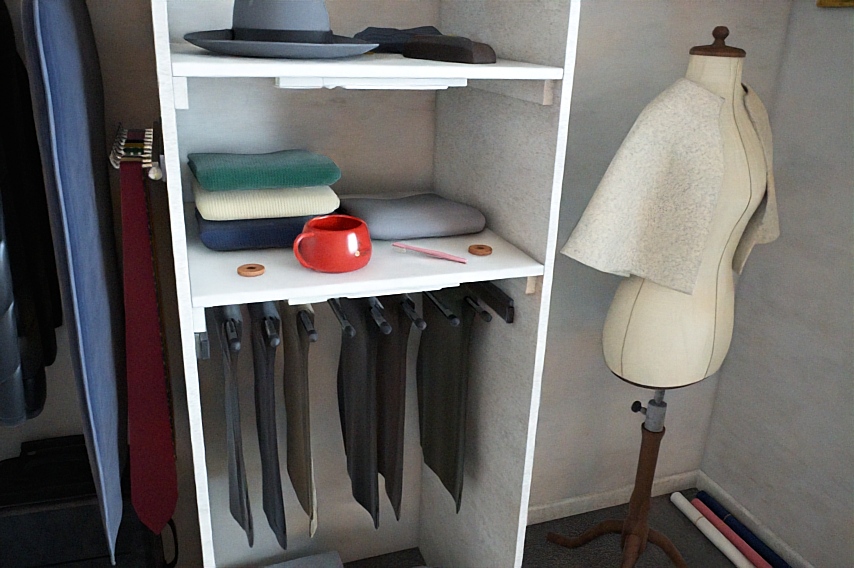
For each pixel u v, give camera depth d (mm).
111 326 1197
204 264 1197
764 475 2203
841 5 1787
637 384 1625
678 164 1412
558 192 1213
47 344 1280
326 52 1071
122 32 1422
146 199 1215
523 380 1375
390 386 1514
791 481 2103
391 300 1407
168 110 957
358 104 1636
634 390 2250
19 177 1192
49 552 1476
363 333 1392
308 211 1275
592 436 2256
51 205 958
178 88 957
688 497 2436
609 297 2085
